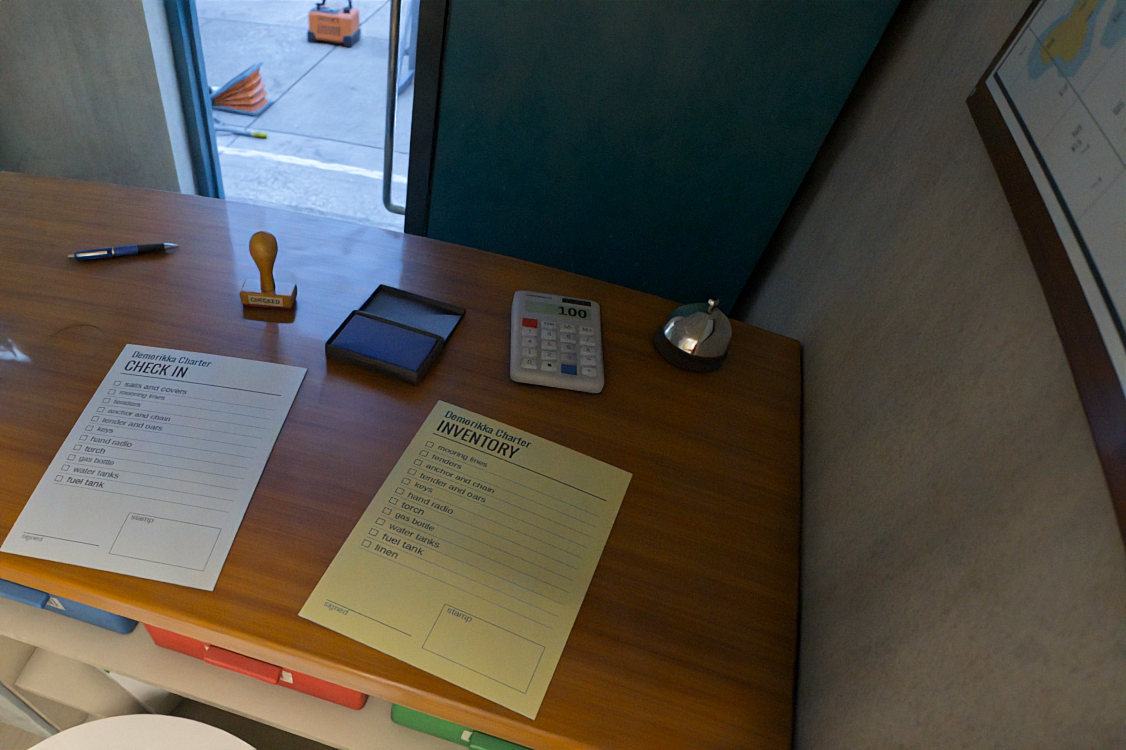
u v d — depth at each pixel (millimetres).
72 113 1492
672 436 574
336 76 2877
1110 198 255
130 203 716
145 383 581
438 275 662
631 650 482
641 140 732
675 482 551
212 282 648
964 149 413
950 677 319
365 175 2451
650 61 652
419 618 485
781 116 654
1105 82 267
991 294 353
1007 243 346
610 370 608
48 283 648
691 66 643
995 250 357
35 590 755
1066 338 271
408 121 2675
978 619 309
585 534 522
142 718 744
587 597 499
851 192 612
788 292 737
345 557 505
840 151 670
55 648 796
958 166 417
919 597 362
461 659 472
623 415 582
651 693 468
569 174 799
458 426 566
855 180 608
